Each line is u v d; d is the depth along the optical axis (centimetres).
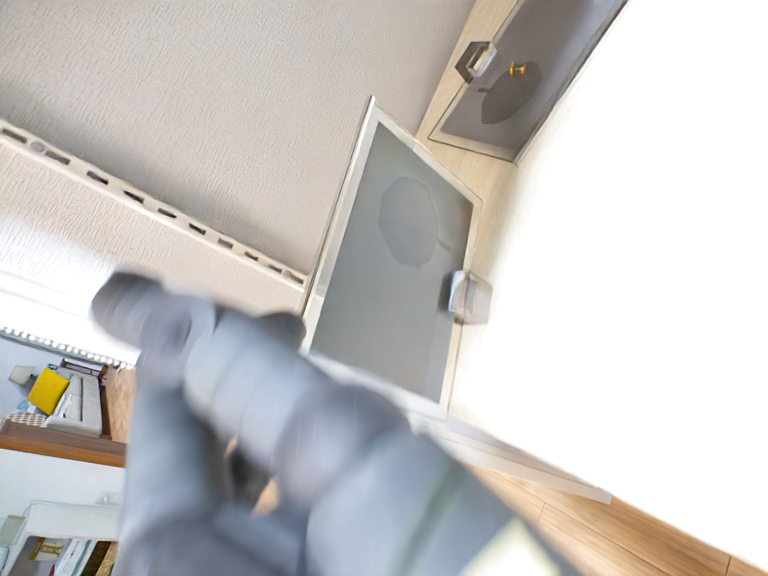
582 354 23.1
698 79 24.9
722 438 17.3
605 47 31.6
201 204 36.6
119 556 5.6
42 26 29.5
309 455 5.6
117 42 32.0
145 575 5.2
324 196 43.3
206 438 7.5
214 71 36.1
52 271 31.2
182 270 36.3
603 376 21.8
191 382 6.8
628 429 19.9
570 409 22.3
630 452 19.5
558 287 25.9
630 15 31.1
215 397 6.5
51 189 30.7
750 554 15.4
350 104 43.9
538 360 24.9
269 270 39.6
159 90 33.9
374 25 44.6
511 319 27.5
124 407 419.6
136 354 8.0
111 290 8.2
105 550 243.1
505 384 25.8
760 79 22.3
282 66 39.4
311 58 41.0
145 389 8.6
